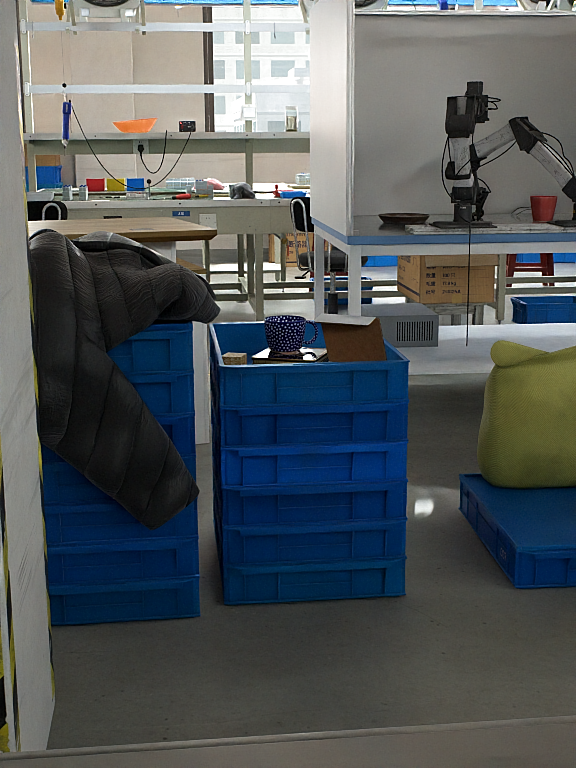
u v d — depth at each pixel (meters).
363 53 4.642
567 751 0.240
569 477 2.952
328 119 4.090
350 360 2.590
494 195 4.823
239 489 2.420
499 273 5.939
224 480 2.438
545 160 3.925
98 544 2.369
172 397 2.315
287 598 2.509
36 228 3.755
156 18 9.233
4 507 1.514
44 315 2.159
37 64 9.204
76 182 9.209
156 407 2.322
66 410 2.185
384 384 2.428
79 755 0.242
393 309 4.499
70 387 2.177
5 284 1.590
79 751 0.243
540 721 0.254
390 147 4.736
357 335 2.537
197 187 5.899
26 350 1.802
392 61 4.661
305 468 2.442
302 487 2.432
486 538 2.852
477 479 3.078
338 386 2.412
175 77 9.350
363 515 2.488
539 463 2.936
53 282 2.193
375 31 4.628
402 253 3.774
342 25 3.679
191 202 5.557
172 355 2.303
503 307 5.981
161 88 6.105
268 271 7.520
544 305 6.120
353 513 2.477
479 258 5.041
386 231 3.916
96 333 2.207
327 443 2.433
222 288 6.902
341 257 5.257
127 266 2.377
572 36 4.711
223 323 2.932
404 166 4.759
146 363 2.299
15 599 1.594
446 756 0.238
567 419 2.920
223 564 2.472
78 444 2.223
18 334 1.712
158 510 2.264
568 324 4.886
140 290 2.251
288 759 0.237
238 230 5.633
